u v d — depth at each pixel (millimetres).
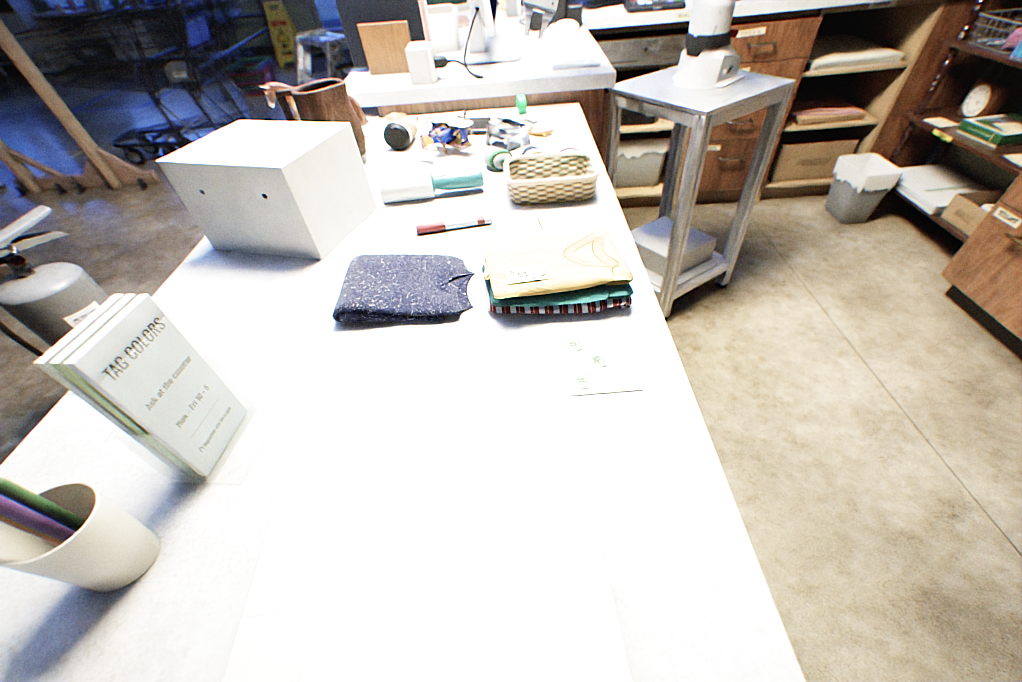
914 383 1588
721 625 376
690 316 1907
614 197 909
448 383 586
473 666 352
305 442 513
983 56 1761
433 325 668
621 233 812
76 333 396
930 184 2117
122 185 3283
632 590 400
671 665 359
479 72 1382
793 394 1589
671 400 544
